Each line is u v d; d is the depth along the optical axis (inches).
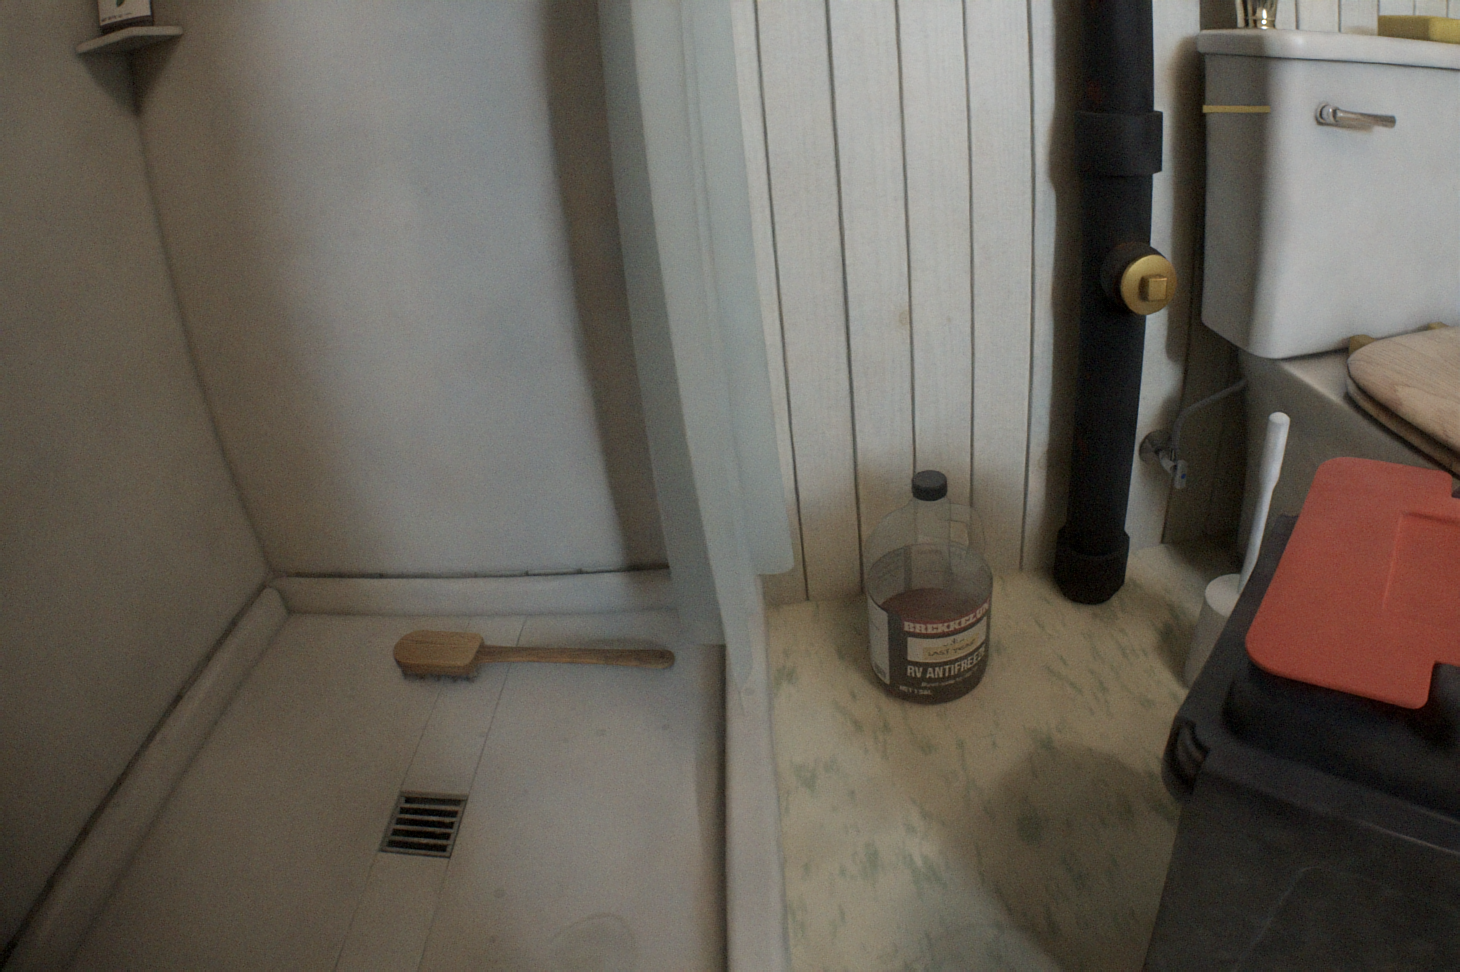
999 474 42.52
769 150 35.96
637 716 33.46
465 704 33.75
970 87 35.90
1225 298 35.88
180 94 31.33
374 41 32.05
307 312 35.62
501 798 28.30
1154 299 32.60
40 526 22.65
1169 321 40.67
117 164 29.73
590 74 33.74
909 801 29.86
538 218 35.51
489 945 21.33
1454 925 9.78
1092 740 31.84
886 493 42.16
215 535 35.34
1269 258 32.09
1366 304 32.87
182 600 31.35
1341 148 30.08
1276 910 12.99
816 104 35.48
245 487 38.28
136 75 30.60
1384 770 10.38
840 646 40.11
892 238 37.79
